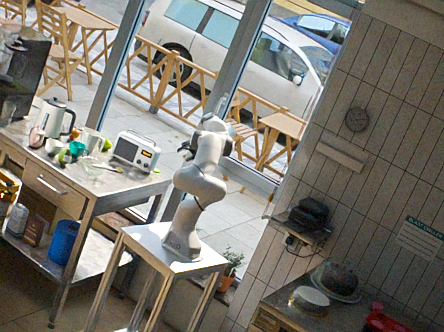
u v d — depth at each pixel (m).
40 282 4.400
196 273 3.509
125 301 4.574
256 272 4.062
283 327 3.229
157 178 4.260
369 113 3.663
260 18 4.205
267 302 3.258
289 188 3.914
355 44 3.657
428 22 3.473
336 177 3.783
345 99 3.714
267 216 3.990
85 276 4.072
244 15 4.275
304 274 3.674
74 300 4.365
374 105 3.646
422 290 3.627
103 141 4.208
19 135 4.072
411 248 3.631
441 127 3.499
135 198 4.094
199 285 4.353
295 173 3.889
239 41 4.308
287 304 3.309
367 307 3.586
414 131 3.564
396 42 3.557
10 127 4.128
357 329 3.330
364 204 3.727
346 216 3.780
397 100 3.588
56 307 3.969
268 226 3.997
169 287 3.394
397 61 3.566
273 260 4.004
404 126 3.585
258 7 4.202
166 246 3.556
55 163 3.910
